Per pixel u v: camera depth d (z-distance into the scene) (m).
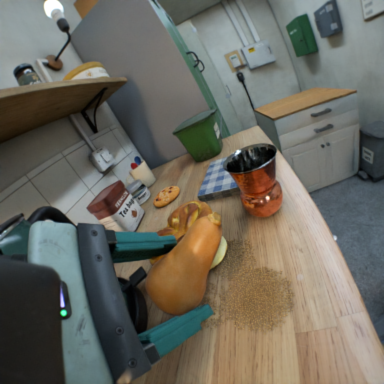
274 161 0.192
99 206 0.353
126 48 0.532
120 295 0.075
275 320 0.123
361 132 0.877
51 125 0.418
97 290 0.068
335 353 0.072
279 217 0.229
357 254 0.675
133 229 0.398
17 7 0.266
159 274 0.138
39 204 0.338
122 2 0.403
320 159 1.087
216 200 0.348
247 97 2.483
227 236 0.253
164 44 0.514
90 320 0.054
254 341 0.116
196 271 0.130
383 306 0.408
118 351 0.051
